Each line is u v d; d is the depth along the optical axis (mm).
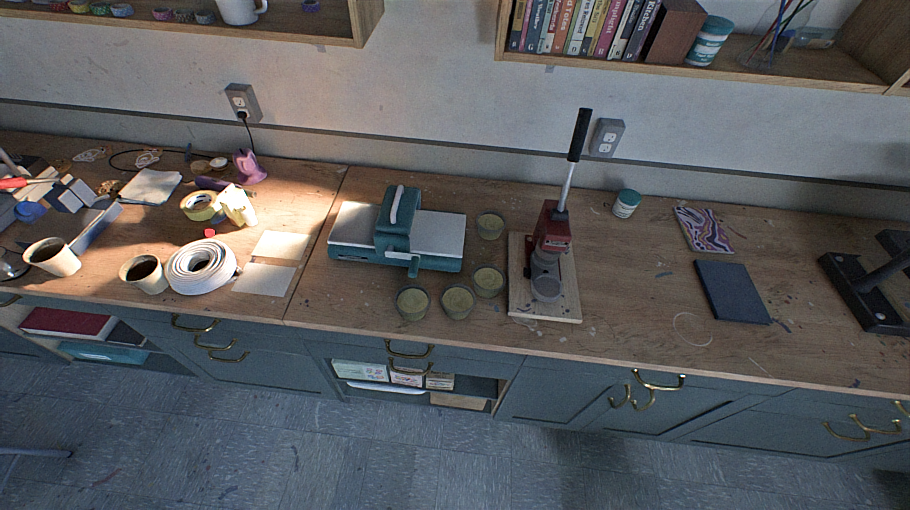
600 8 733
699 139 1165
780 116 1080
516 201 1293
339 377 1439
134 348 1422
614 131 1125
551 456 1580
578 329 987
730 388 1045
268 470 1508
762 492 1525
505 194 1314
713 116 1102
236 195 1116
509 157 1297
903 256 948
